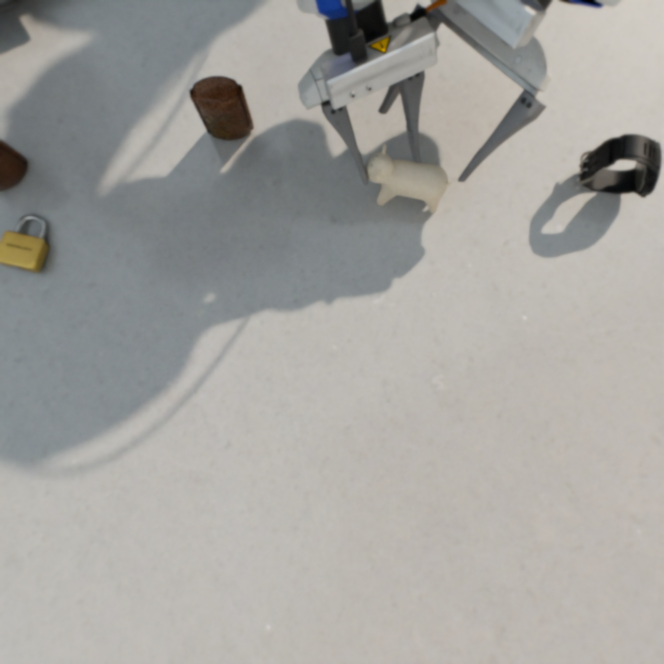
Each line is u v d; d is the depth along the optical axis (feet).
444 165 2.189
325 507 2.088
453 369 2.128
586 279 2.156
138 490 2.091
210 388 2.120
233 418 2.112
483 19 1.552
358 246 2.164
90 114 2.197
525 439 2.109
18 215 2.167
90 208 2.171
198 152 2.189
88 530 2.081
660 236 2.168
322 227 2.169
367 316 2.143
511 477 2.099
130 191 2.176
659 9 2.231
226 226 2.168
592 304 2.149
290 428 2.109
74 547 2.076
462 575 2.072
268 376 2.124
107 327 2.137
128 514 2.085
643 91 2.209
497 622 2.061
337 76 1.509
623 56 2.219
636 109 2.204
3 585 2.067
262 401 2.117
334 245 2.164
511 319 2.144
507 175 2.186
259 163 2.187
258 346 2.133
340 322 2.141
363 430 2.110
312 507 2.087
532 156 2.191
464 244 2.165
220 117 2.005
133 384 2.120
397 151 2.192
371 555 2.075
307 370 2.126
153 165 2.184
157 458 2.100
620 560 2.079
